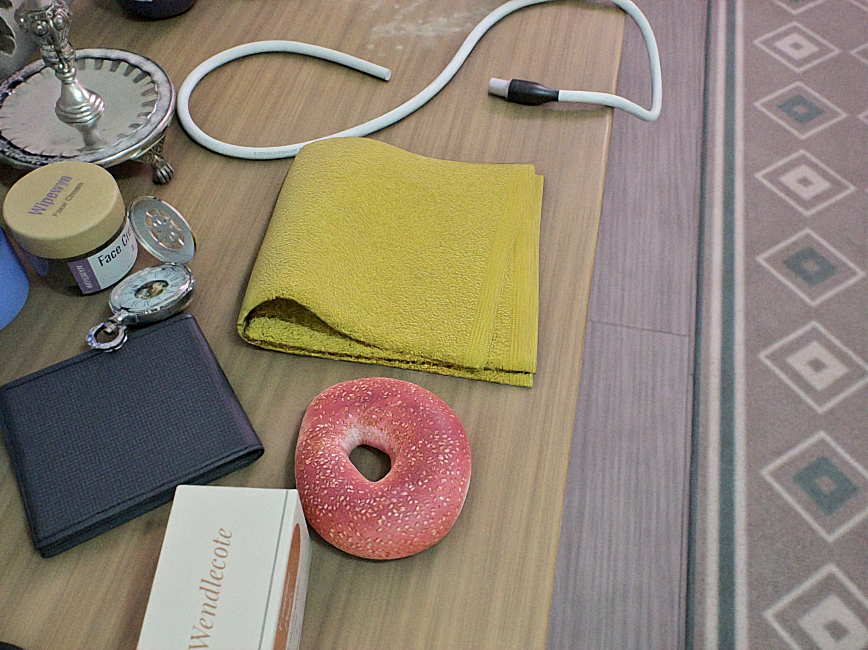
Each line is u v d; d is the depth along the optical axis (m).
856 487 1.333
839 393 1.434
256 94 0.618
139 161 0.546
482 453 0.445
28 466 0.426
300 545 0.380
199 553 0.351
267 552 0.351
